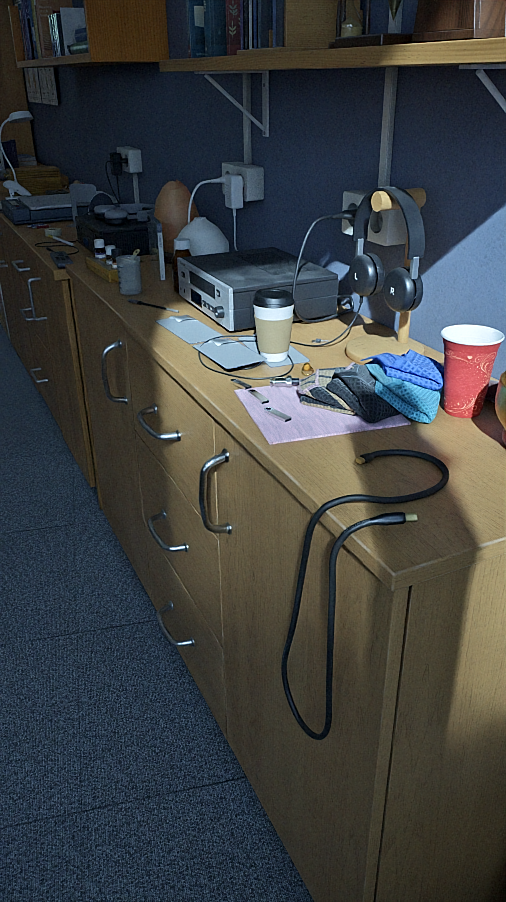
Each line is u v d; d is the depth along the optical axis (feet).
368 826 2.852
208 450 3.662
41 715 5.067
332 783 3.100
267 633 3.444
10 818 4.366
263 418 3.162
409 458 2.838
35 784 4.573
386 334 4.179
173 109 6.690
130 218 6.569
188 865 4.090
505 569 2.478
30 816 4.376
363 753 2.749
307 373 3.656
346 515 2.480
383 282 3.754
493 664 2.705
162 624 4.947
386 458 2.841
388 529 2.401
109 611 6.040
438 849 3.155
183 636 5.034
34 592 6.277
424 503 2.542
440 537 2.355
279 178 5.139
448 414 3.196
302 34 3.713
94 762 4.713
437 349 3.940
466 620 2.508
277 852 4.151
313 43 3.757
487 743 2.941
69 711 5.095
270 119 5.075
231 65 4.075
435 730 2.727
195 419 3.746
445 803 3.004
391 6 3.070
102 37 6.212
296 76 4.647
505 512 2.483
